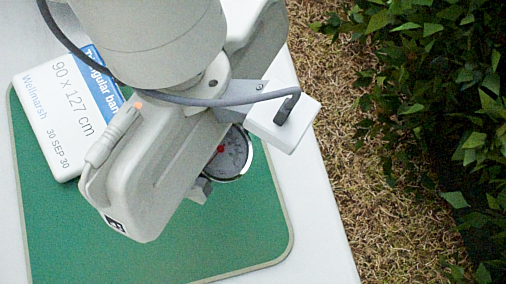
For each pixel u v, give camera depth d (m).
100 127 0.590
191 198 0.509
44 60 0.639
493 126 0.941
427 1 0.899
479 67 0.977
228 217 0.571
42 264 0.546
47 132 0.585
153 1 0.334
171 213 0.449
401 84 1.149
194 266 0.551
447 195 0.876
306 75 1.515
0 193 0.576
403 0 0.887
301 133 0.403
